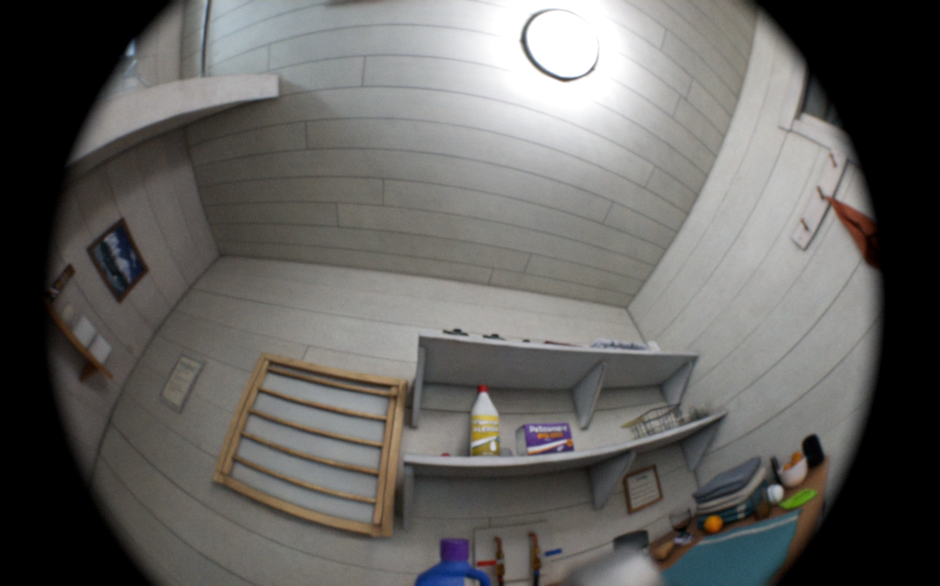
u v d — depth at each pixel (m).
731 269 0.717
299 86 0.606
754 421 0.464
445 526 0.548
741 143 0.511
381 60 0.594
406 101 0.732
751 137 0.436
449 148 0.885
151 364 0.528
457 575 0.252
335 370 0.821
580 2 0.369
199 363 0.662
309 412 0.708
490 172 0.961
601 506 0.584
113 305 0.332
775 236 0.444
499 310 1.291
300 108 0.680
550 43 0.498
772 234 0.459
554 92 0.688
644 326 1.350
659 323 1.218
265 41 0.393
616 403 0.972
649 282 1.340
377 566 0.409
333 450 0.640
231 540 0.287
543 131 0.815
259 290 1.055
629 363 0.859
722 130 0.582
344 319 1.056
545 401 0.942
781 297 0.430
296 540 0.392
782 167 0.319
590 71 0.594
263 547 0.327
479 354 0.770
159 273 0.645
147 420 0.368
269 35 0.379
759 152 0.421
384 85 0.674
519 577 0.421
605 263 1.290
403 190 1.017
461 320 1.190
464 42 0.559
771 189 0.416
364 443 0.672
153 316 0.619
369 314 1.107
